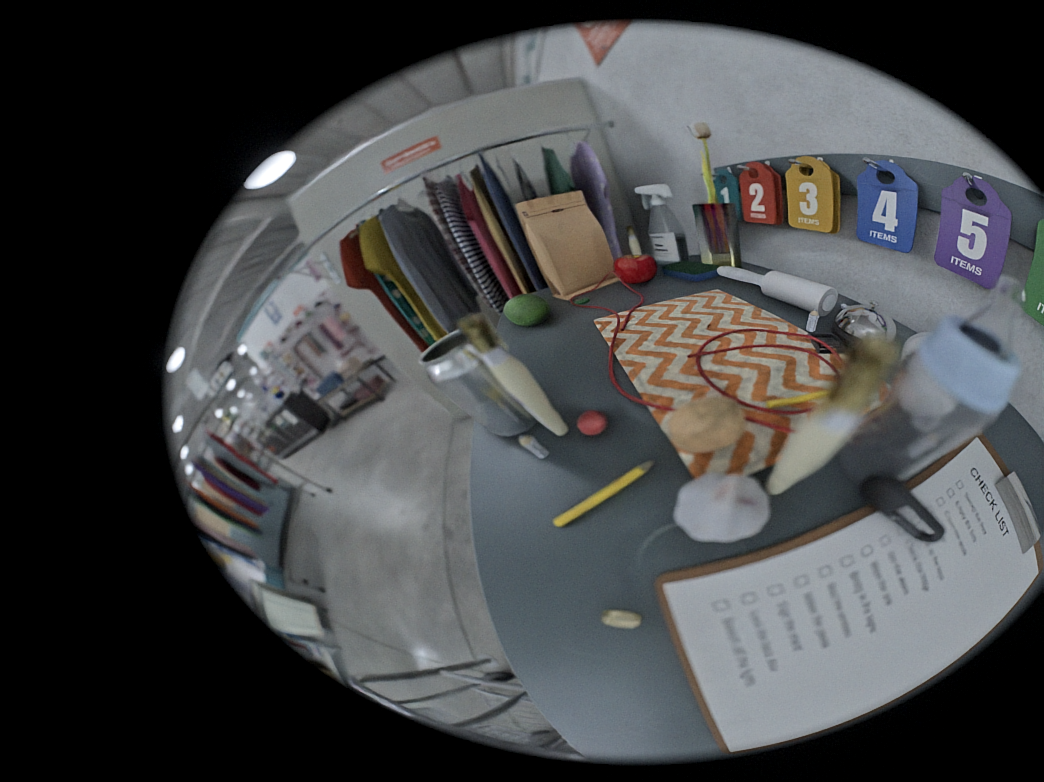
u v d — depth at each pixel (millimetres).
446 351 189
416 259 514
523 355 341
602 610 101
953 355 54
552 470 191
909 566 69
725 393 210
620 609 101
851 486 132
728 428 146
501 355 143
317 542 754
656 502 158
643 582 115
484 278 591
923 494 102
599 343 323
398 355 1091
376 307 845
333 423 2110
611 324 350
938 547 67
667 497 159
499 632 83
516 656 66
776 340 260
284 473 1544
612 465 186
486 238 550
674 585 108
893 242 171
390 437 1638
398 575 704
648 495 163
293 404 1608
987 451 93
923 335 155
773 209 294
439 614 551
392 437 1632
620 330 332
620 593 110
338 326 2471
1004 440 89
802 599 81
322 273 543
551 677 53
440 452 1409
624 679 54
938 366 62
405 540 900
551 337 365
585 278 482
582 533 147
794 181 214
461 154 339
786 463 101
